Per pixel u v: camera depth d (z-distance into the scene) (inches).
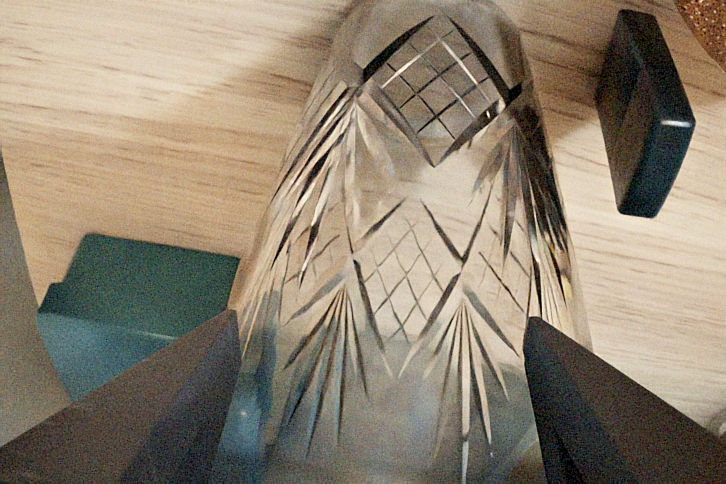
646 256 11.30
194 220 11.84
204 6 8.83
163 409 3.25
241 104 9.97
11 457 2.74
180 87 9.84
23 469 2.67
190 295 11.71
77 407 3.18
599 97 8.89
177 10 8.90
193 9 8.87
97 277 11.73
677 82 7.11
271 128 10.24
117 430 3.04
